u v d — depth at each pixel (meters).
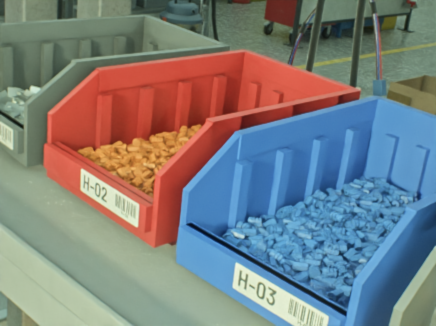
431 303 0.310
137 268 0.389
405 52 7.435
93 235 0.417
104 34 0.605
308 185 0.446
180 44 0.596
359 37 1.188
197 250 0.365
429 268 0.296
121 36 0.617
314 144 0.436
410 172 0.463
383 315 0.332
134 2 5.707
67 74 0.471
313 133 0.430
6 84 0.557
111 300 0.359
